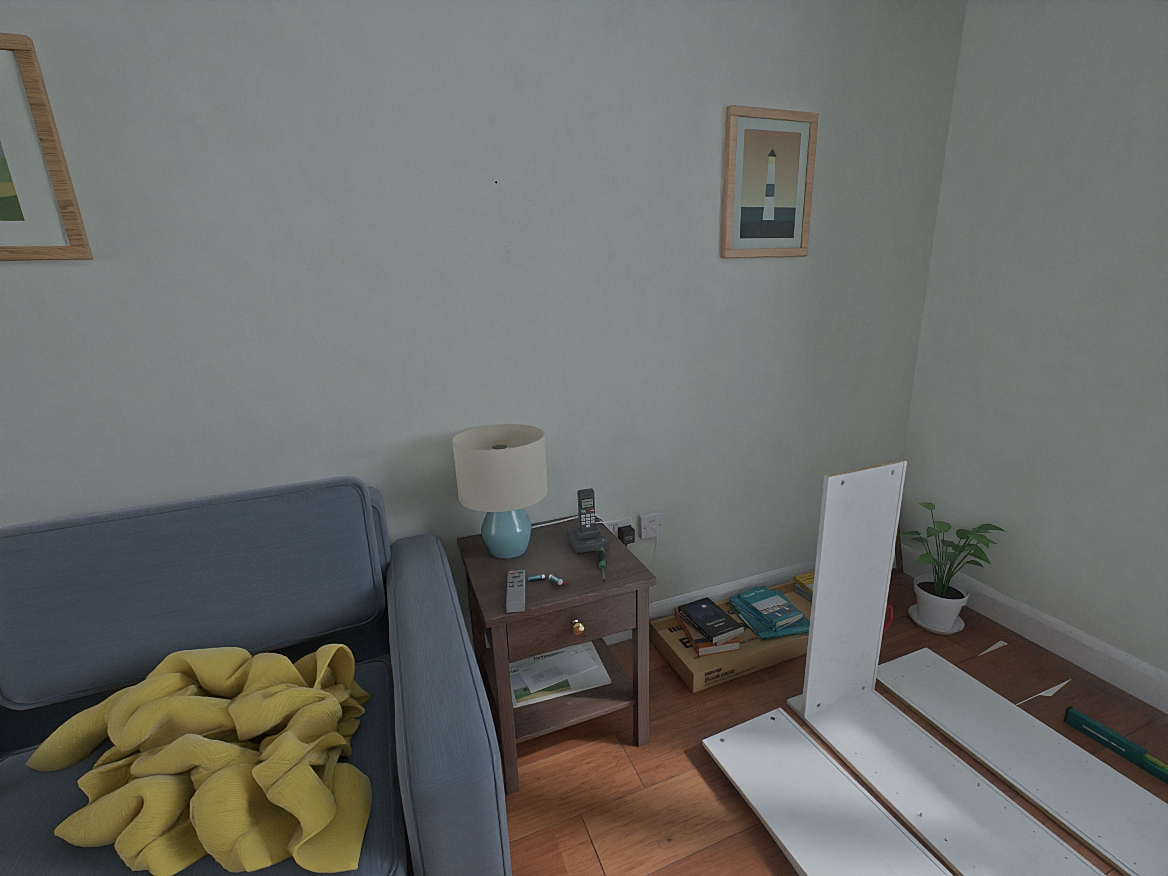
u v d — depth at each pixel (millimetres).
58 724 1242
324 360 1401
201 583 1190
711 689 1737
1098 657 1725
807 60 1685
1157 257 1484
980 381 1968
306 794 862
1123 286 1559
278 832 869
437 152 1375
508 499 1386
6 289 1145
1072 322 1685
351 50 1258
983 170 1866
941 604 1921
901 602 2153
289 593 1244
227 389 1338
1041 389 1789
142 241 1207
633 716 1538
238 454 1383
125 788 856
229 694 1064
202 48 1162
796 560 2231
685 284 1726
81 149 1132
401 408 1502
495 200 1455
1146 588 1601
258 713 954
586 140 1502
